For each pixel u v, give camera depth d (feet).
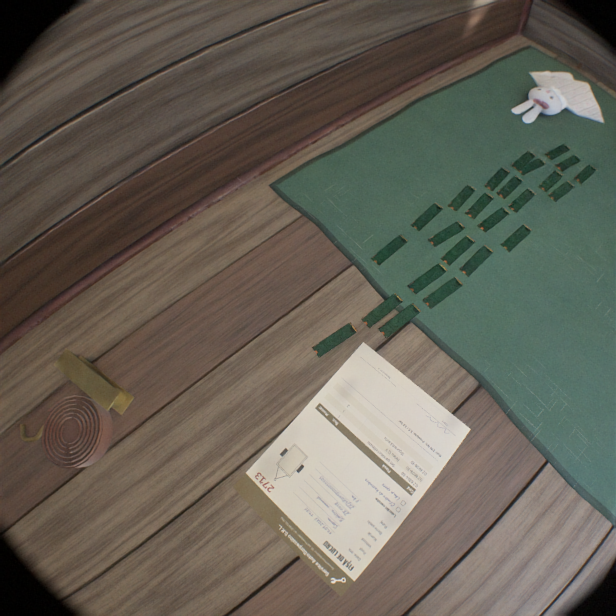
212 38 1.517
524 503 1.484
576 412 1.638
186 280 2.052
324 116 2.411
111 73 1.340
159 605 1.354
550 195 2.224
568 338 1.805
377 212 2.206
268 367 1.810
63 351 1.888
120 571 1.414
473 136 2.486
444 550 1.425
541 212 2.170
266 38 1.693
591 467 1.521
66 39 1.106
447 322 1.872
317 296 1.974
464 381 1.740
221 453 1.639
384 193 2.270
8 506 1.520
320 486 1.560
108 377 1.807
